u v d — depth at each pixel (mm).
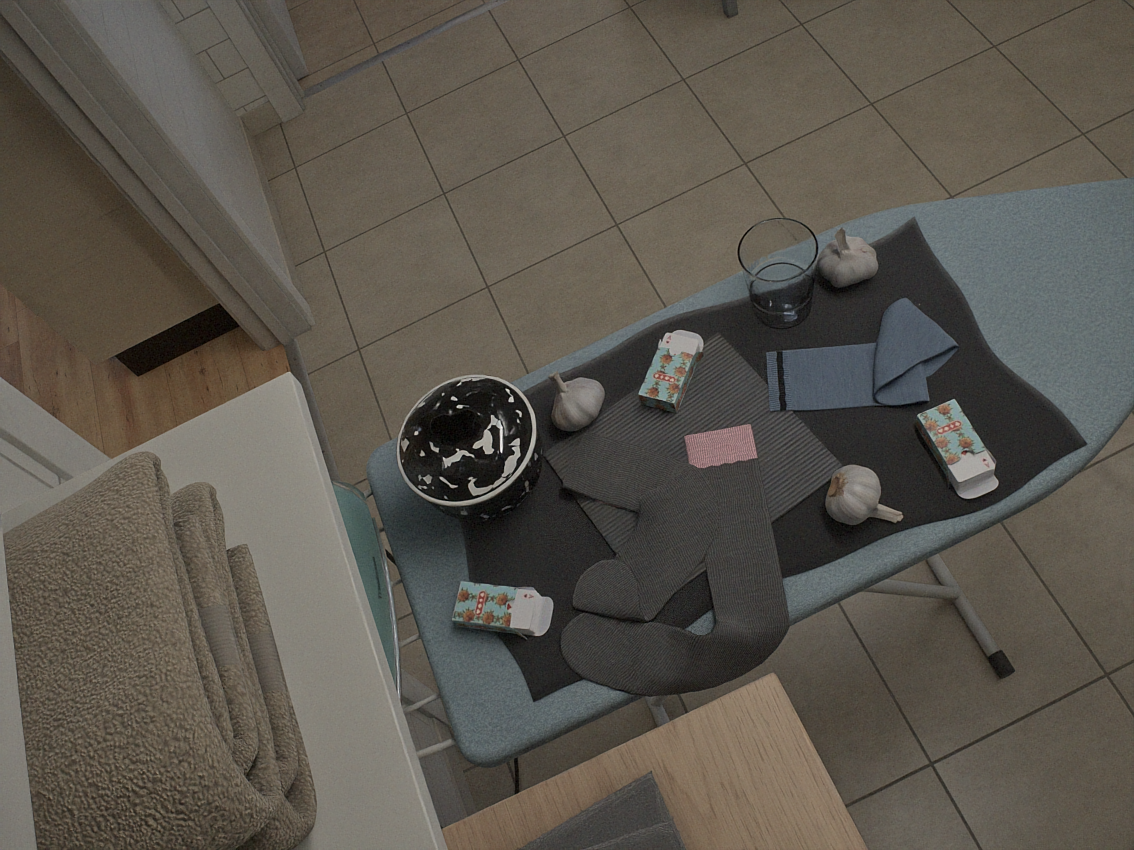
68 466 936
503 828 885
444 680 984
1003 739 1641
